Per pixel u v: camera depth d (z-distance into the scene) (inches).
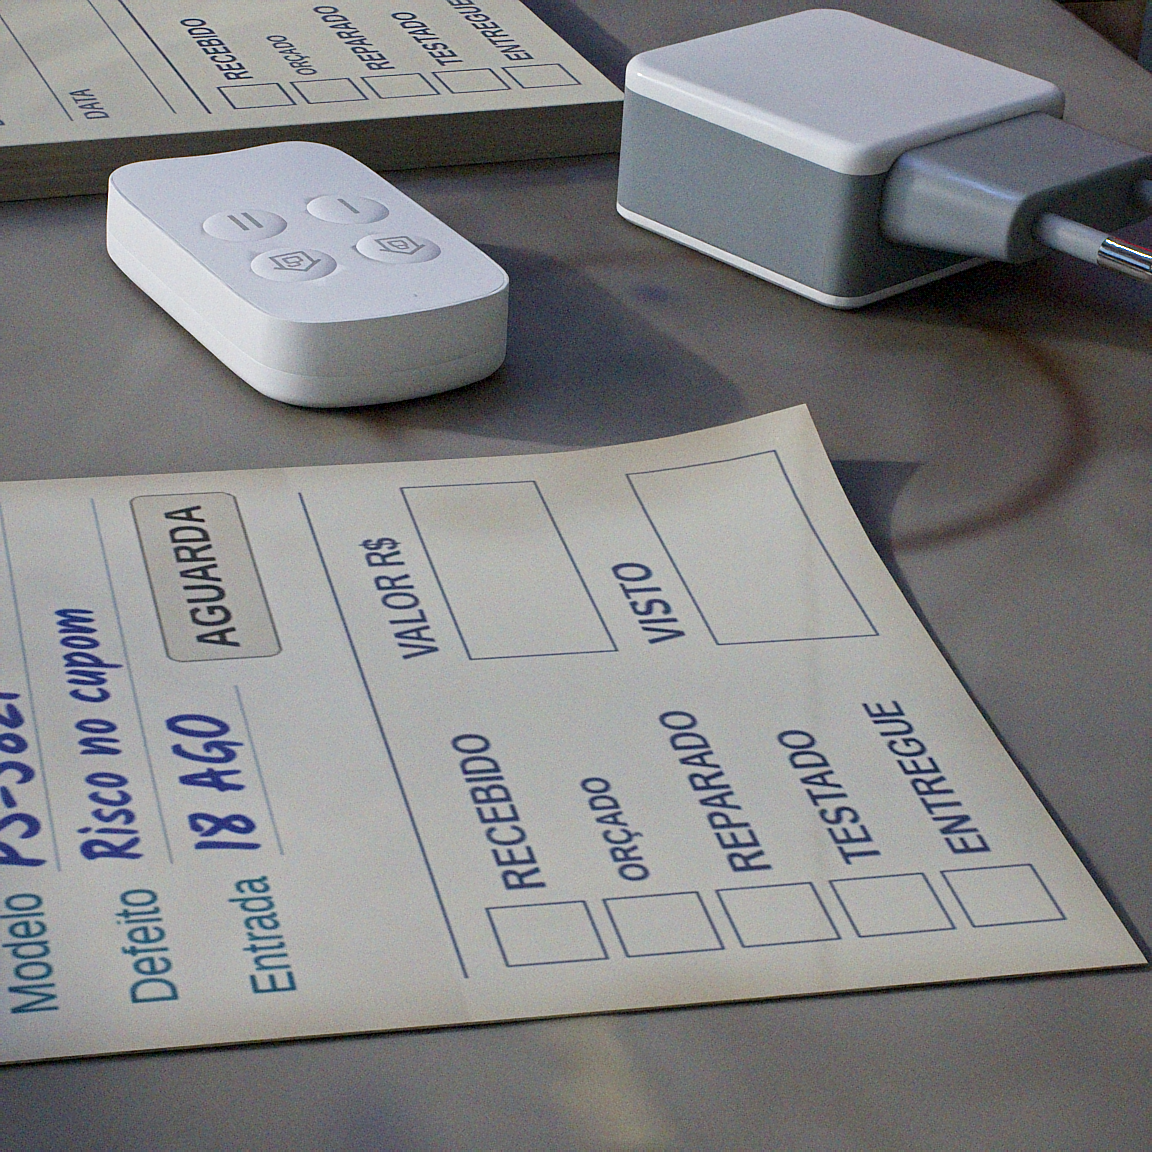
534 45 18.37
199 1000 10.48
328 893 11.08
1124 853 11.64
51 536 13.31
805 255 15.92
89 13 18.43
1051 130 16.07
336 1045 10.35
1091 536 13.90
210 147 16.89
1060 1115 10.23
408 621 12.84
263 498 13.73
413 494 13.84
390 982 10.63
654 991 10.68
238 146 16.94
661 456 14.23
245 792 11.63
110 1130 9.90
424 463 14.11
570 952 10.85
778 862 11.42
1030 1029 10.64
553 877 11.25
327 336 14.36
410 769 11.83
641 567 13.36
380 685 12.37
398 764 11.86
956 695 12.56
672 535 13.63
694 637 12.85
